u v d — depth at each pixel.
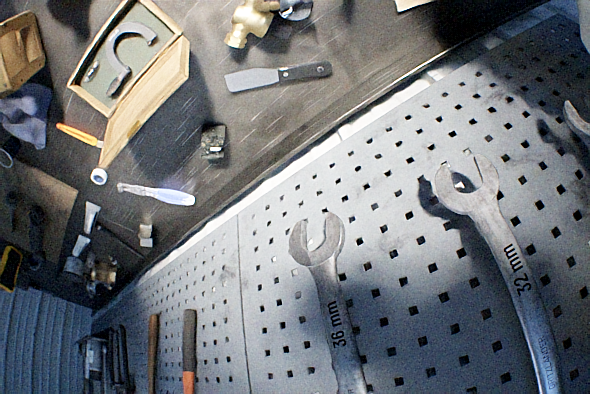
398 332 0.245
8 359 0.704
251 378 0.339
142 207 0.652
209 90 0.429
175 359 0.484
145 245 0.714
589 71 0.142
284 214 0.538
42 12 0.190
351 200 0.366
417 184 0.305
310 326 0.321
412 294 0.255
